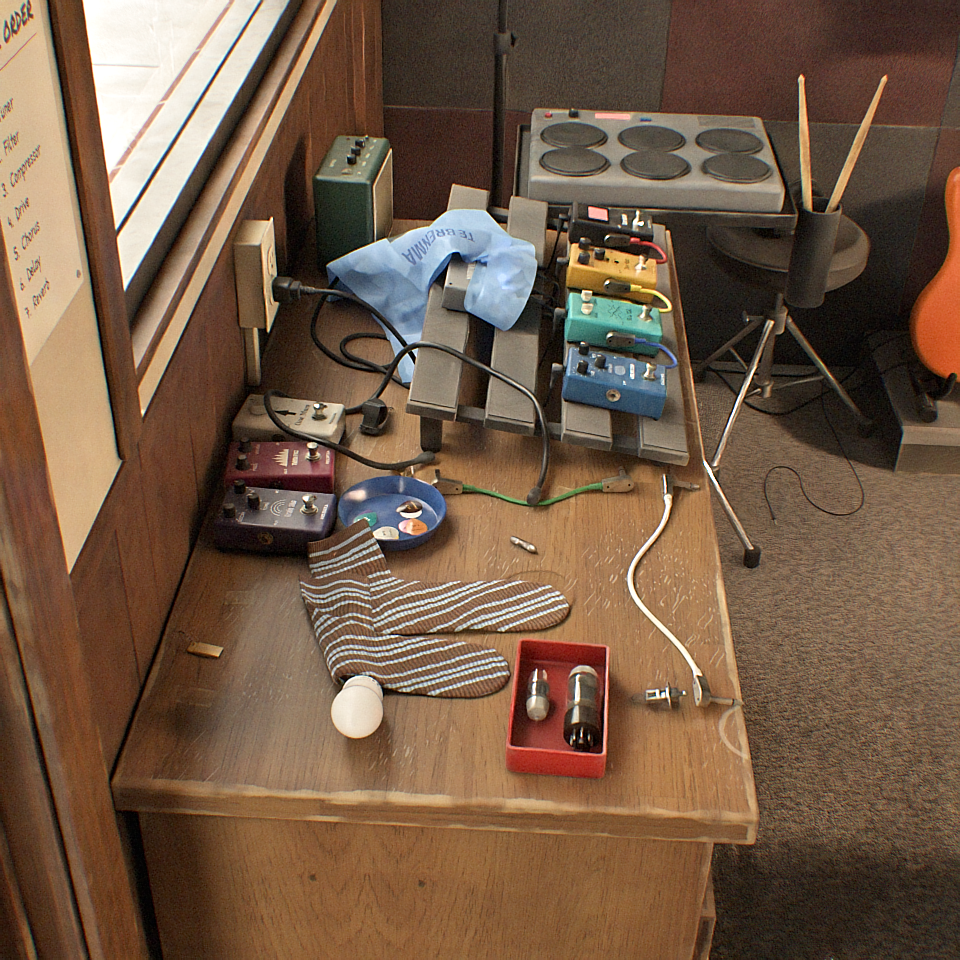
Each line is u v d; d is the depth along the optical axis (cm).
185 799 115.2
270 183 175.0
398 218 316.3
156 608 128.4
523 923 125.6
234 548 140.3
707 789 115.5
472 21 289.5
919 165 302.6
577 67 294.0
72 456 102.0
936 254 314.6
